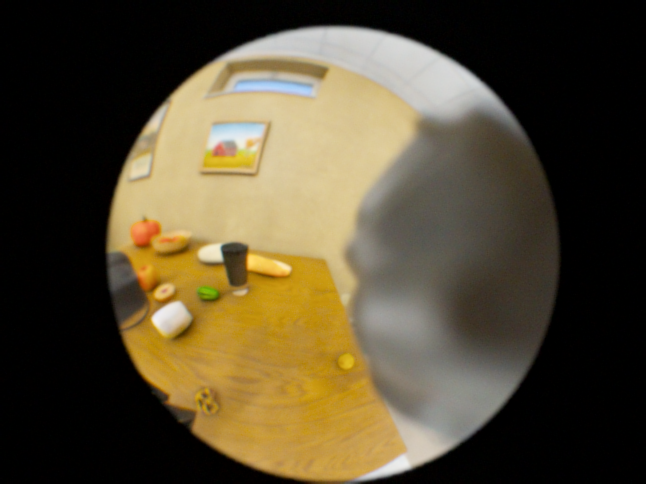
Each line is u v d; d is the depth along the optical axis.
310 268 0.567
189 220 0.434
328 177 0.580
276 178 0.518
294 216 0.623
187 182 0.345
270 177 0.507
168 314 0.088
